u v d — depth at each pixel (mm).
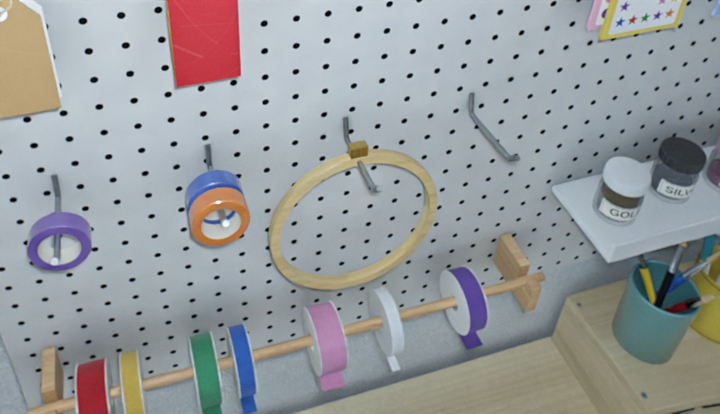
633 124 691
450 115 606
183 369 615
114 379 674
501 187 684
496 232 724
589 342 847
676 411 778
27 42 405
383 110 580
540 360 909
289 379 837
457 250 721
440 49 560
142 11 463
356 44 532
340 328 629
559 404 861
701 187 703
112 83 487
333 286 616
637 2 533
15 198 518
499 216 710
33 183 515
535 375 892
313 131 569
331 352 620
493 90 605
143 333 648
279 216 555
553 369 898
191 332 668
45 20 447
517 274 704
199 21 431
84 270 580
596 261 897
